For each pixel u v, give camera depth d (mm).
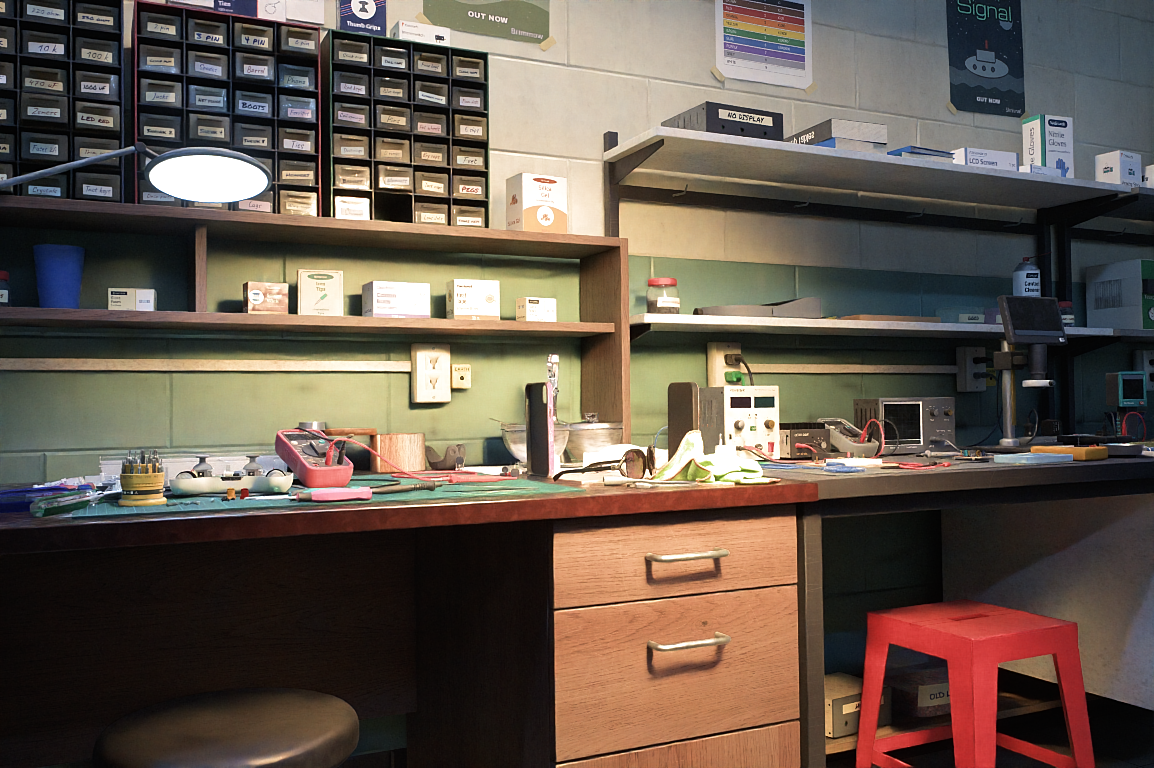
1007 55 2751
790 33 2432
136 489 1222
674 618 1401
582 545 1342
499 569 1495
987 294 2697
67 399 1736
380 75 1855
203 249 1692
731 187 2347
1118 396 2462
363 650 1840
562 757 1321
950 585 2487
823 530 2437
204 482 1336
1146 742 2539
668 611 1397
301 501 1221
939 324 2342
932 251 2615
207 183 1482
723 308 2135
